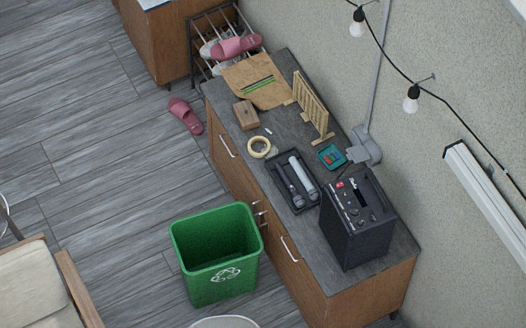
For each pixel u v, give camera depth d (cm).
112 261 560.6
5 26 633.5
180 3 552.3
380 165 481.9
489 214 377.4
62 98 609.4
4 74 616.9
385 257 475.2
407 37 399.4
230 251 559.7
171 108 602.0
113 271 557.8
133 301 549.8
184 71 603.6
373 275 473.0
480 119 372.9
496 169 377.7
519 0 318.6
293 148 499.6
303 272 497.0
